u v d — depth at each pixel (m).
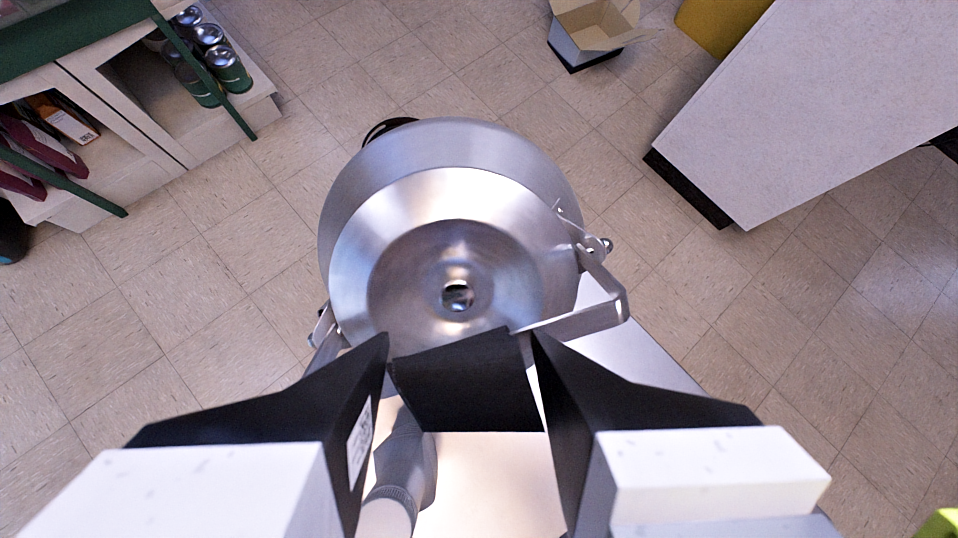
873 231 1.580
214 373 1.170
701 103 1.217
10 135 1.004
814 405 1.331
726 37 1.689
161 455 0.063
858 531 1.220
